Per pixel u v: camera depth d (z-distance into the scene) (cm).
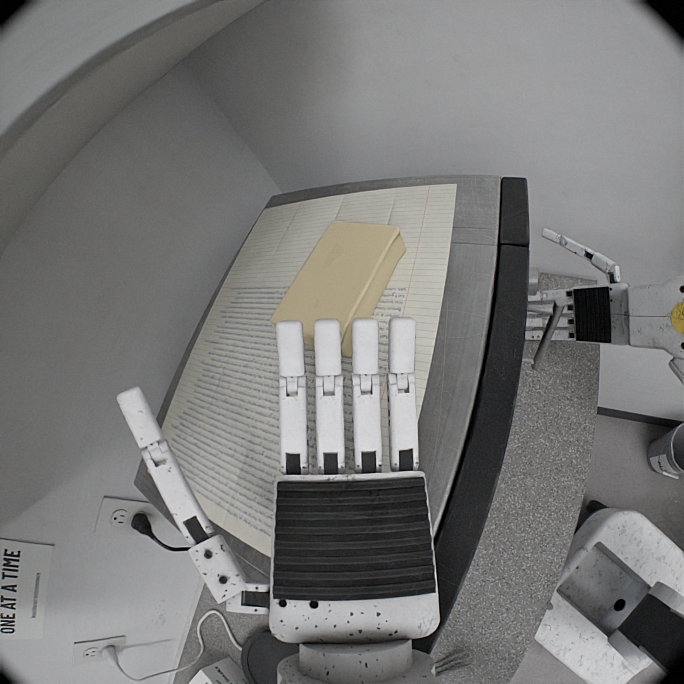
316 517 12.8
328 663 8.1
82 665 25.1
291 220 40.4
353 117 37.6
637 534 53.8
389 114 35.3
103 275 32.7
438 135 35.8
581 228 38.3
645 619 28.8
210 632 45.8
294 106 38.2
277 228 41.0
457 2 17.7
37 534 25.0
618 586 57.1
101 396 34.7
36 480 26.0
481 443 19.8
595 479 92.6
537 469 38.7
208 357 35.4
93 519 33.1
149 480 31.5
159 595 42.9
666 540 47.4
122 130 29.1
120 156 30.2
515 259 24.3
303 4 22.2
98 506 34.1
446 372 22.9
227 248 50.2
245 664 38.6
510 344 21.7
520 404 44.0
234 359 33.2
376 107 34.9
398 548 11.8
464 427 20.6
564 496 35.0
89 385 33.0
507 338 22.0
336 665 8.0
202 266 46.5
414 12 20.5
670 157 19.6
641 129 19.6
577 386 40.6
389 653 8.3
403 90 31.0
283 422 15.9
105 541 34.5
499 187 28.3
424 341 24.8
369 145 41.7
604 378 76.2
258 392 29.8
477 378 21.7
